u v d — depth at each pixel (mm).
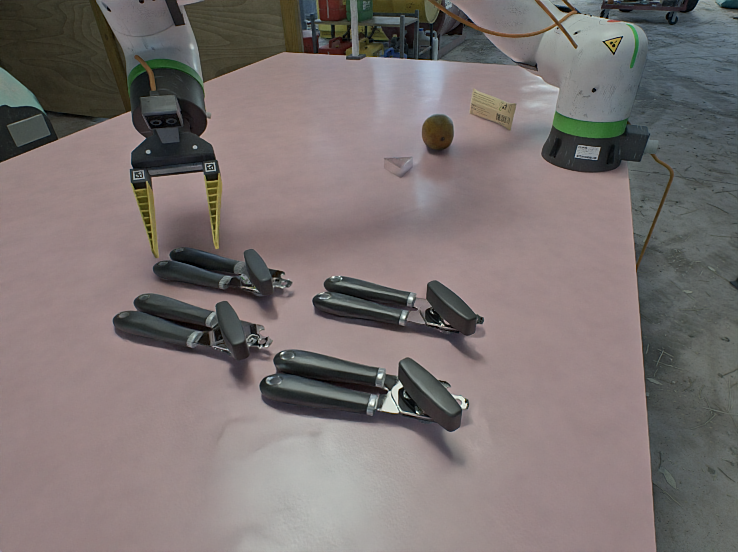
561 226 729
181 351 531
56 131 3522
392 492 389
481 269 643
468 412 452
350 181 886
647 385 1394
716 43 5480
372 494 388
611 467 400
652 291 1753
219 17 2692
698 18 7049
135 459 421
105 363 519
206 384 491
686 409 1319
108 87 3382
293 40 2545
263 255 688
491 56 5161
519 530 361
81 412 465
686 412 1311
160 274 634
